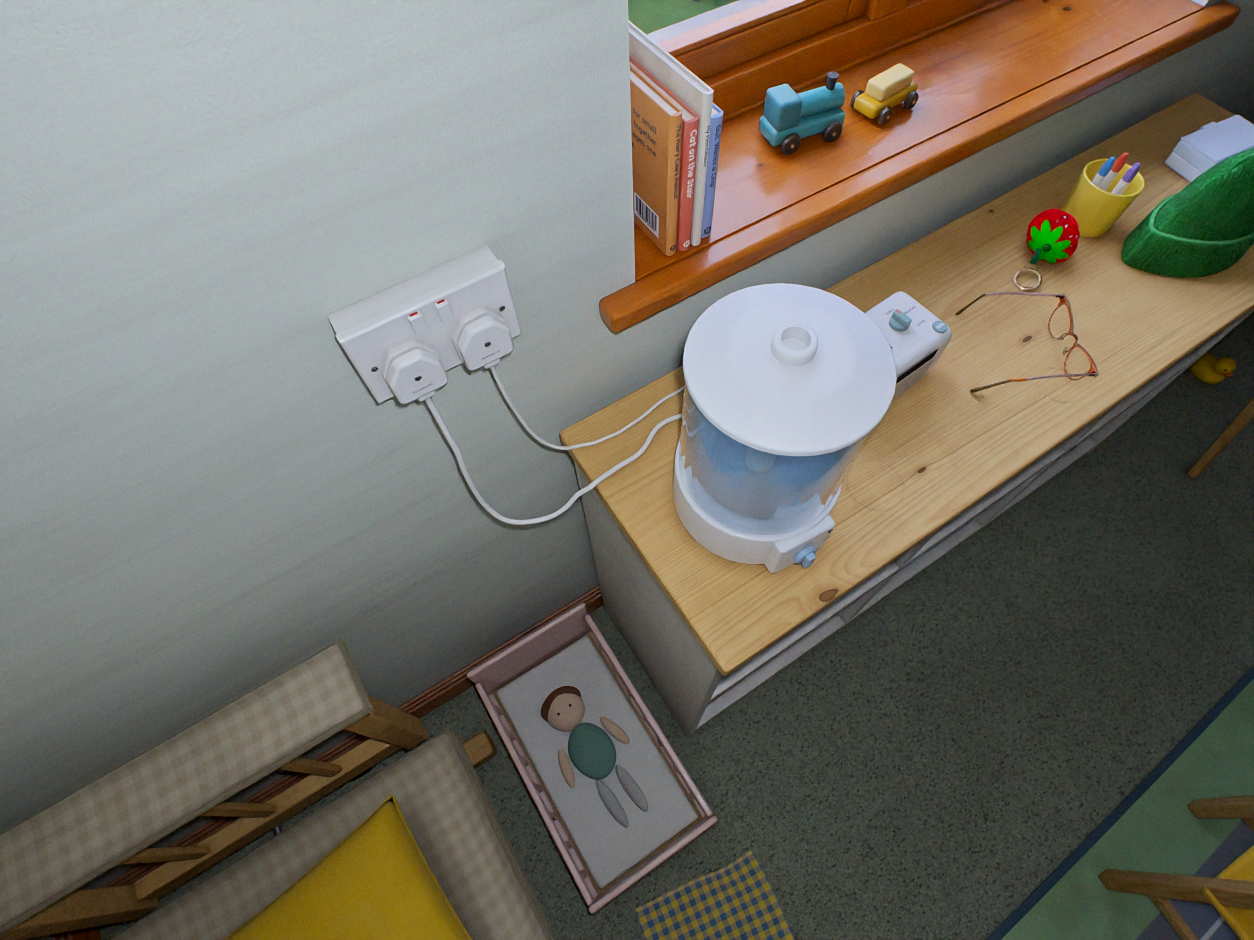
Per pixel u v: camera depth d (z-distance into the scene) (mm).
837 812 1265
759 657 1017
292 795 1036
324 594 830
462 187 501
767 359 515
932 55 885
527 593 1212
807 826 1254
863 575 702
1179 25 913
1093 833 1232
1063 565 1493
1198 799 1240
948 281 900
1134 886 1109
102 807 711
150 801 716
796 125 766
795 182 765
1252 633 1409
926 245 934
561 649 1356
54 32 311
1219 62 1125
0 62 308
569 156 534
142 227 398
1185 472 1600
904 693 1367
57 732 736
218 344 487
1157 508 1555
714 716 1305
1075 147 1061
